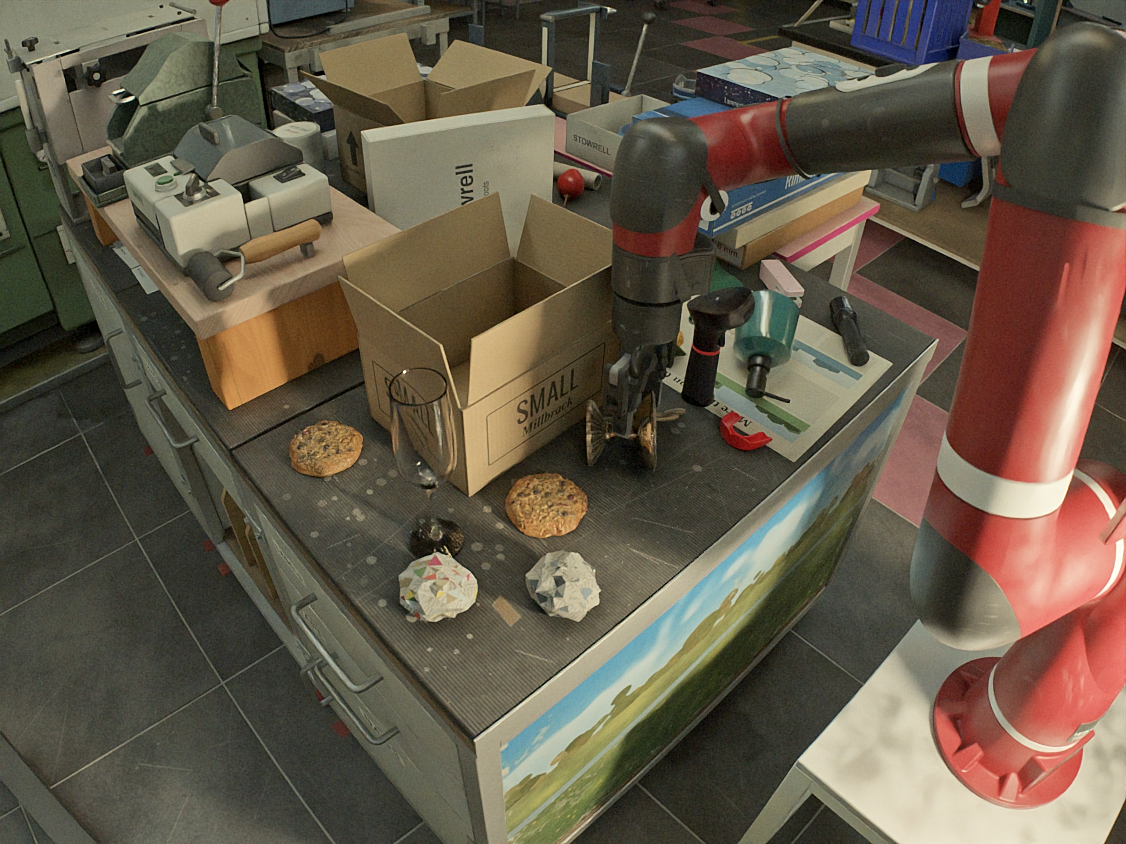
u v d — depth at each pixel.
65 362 2.242
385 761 1.135
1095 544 0.570
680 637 0.952
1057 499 0.506
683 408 0.989
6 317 2.019
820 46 2.605
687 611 0.912
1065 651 0.660
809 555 1.264
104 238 1.274
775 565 1.118
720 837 1.269
